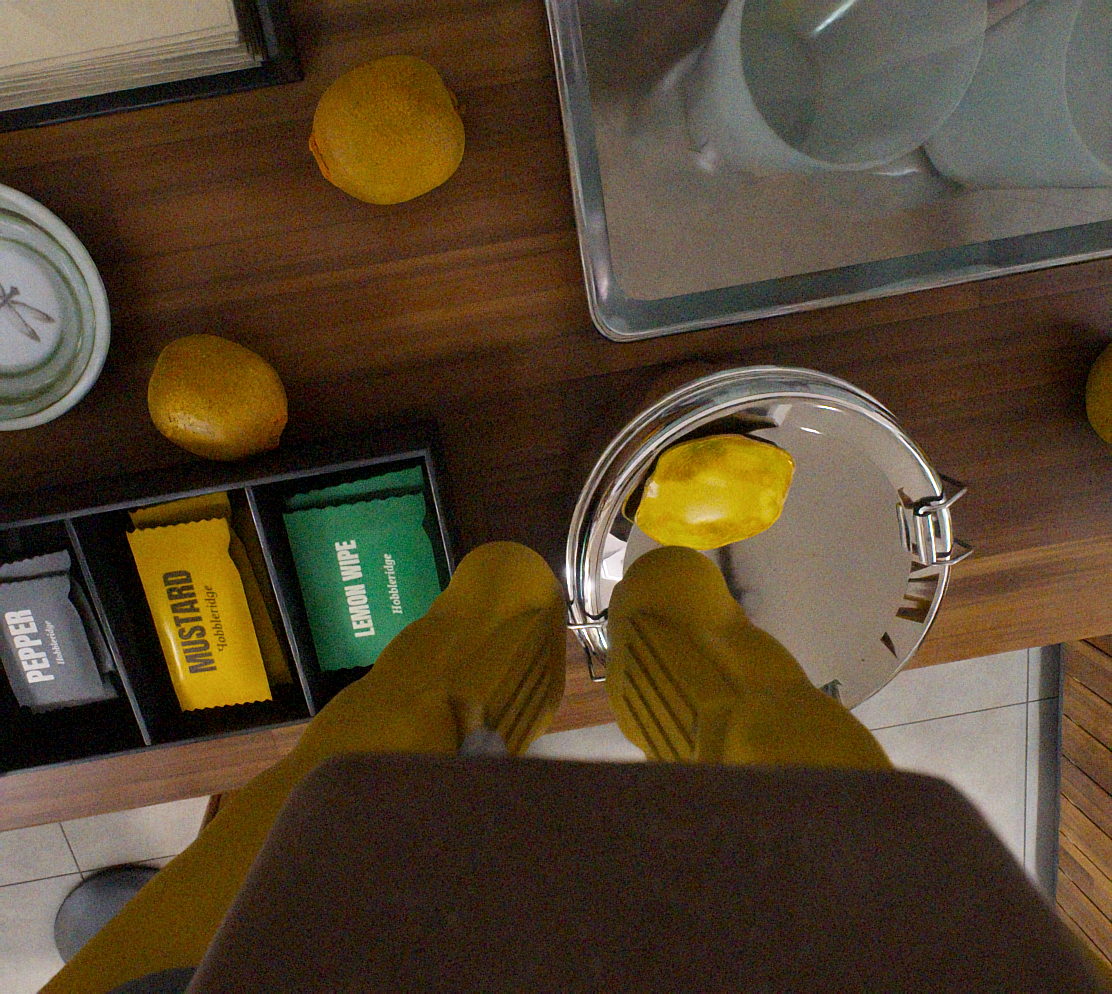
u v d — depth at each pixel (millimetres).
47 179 318
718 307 337
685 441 270
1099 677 1299
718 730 105
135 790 402
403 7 308
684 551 131
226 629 335
